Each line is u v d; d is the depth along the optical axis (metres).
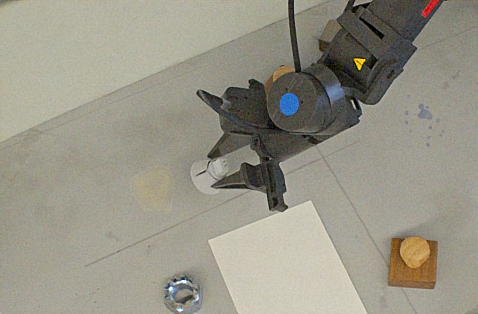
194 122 1.243
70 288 1.116
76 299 1.106
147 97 1.278
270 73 1.277
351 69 0.905
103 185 1.200
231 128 0.907
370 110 1.221
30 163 1.235
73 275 1.126
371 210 1.132
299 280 1.085
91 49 1.207
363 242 1.107
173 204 1.170
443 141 1.178
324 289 1.075
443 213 1.117
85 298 1.105
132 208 1.174
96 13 1.157
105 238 1.152
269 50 1.302
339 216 1.132
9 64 1.157
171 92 1.278
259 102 0.924
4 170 1.233
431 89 1.229
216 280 1.100
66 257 1.142
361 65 0.892
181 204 1.169
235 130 0.916
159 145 1.227
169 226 1.152
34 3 1.093
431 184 1.143
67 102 1.270
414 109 1.213
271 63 1.288
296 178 1.172
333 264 1.092
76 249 1.148
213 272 1.107
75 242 1.154
